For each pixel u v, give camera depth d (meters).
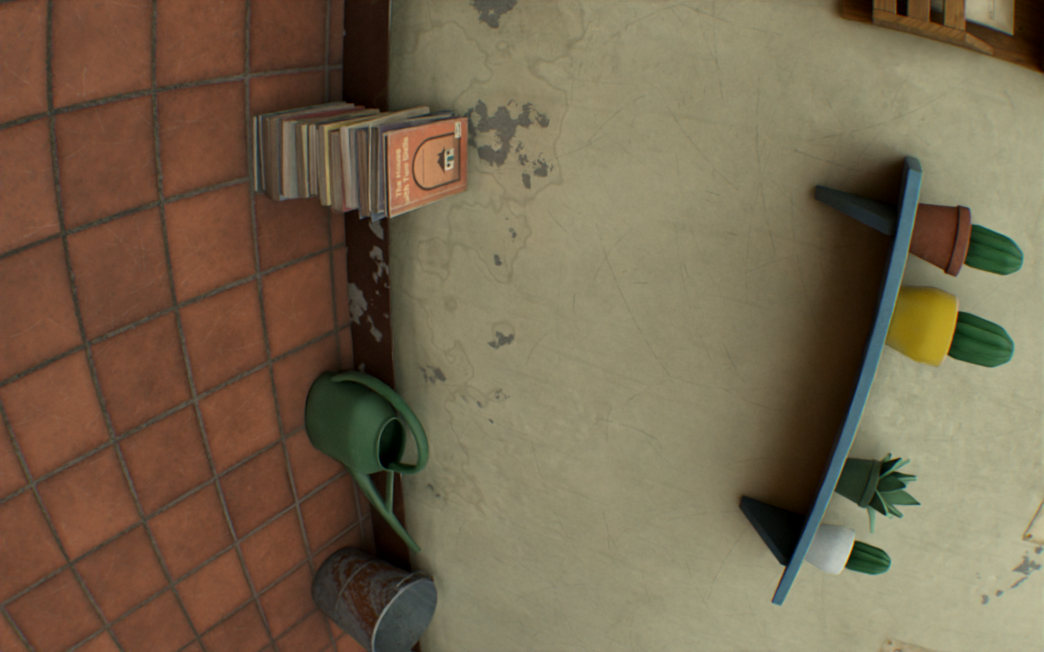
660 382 1.077
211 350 1.136
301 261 1.286
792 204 0.852
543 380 1.215
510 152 1.082
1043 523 0.731
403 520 1.640
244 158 1.085
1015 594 0.786
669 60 0.875
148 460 1.047
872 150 0.757
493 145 1.096
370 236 1.332
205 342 1.119
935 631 0.902
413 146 0.977
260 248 1.182
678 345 1.034
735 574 1.121
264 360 1.265
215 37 0.937
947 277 0.749
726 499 1.079
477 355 1.286
